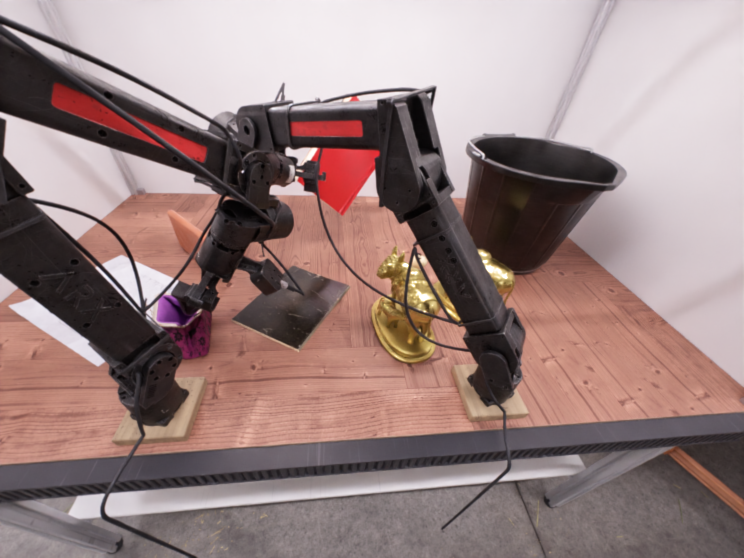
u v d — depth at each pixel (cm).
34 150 65.8
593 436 45.4
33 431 41.1
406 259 78.3
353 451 41.8
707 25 57.7
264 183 38.8
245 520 90.4
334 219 92.7
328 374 50.6
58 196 71.4
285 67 80.6
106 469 38.4
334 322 59.8
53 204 27.8
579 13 78.6
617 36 75.8
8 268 22.3
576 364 55.2
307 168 57.6
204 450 40.8
